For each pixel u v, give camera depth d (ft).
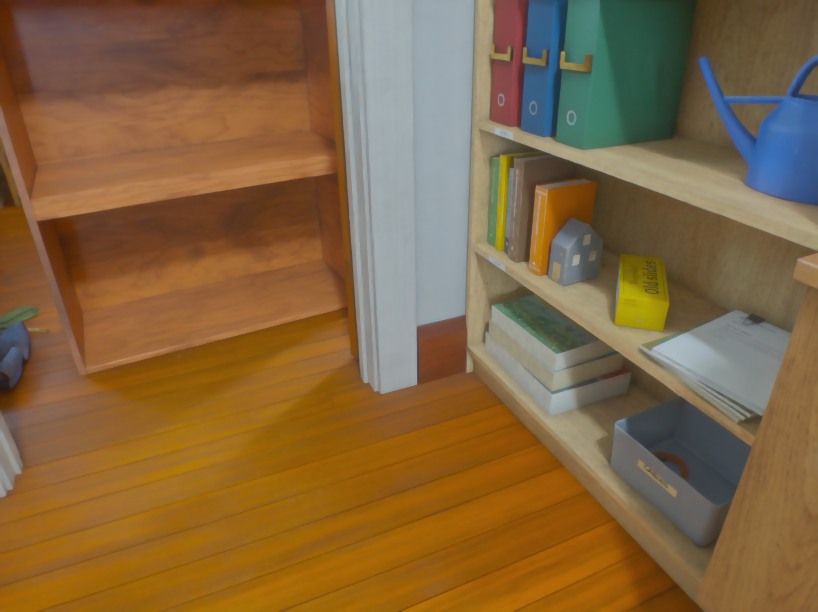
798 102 2.361
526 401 4.351
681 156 3.157
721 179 2.751
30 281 7.089
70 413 4.749
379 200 4.136
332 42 4.107
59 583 3.317
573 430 4.047
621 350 3.252
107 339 5.693
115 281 6.243
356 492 3.952
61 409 4.797
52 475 4.110
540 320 4.414
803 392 1.820
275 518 3.757
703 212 3.604
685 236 3.776
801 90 2.878
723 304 3.608
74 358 5.138
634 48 3.141
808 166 2.353
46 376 5.235
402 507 3.828
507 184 4.203
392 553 3.505
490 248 4.514
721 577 2.301
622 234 4.316
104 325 5.946
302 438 4.451
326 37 5.568
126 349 5.522
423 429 4.525
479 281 4.799
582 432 4.026
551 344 4.107
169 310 6.217
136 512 3.805
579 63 3.163
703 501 3.018
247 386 5.065
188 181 4.993
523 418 4.544
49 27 5.035
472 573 3.370
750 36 3.064
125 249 6.157
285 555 3.500
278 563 3.449
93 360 5.356
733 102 2.702
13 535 3.626
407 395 4.917
